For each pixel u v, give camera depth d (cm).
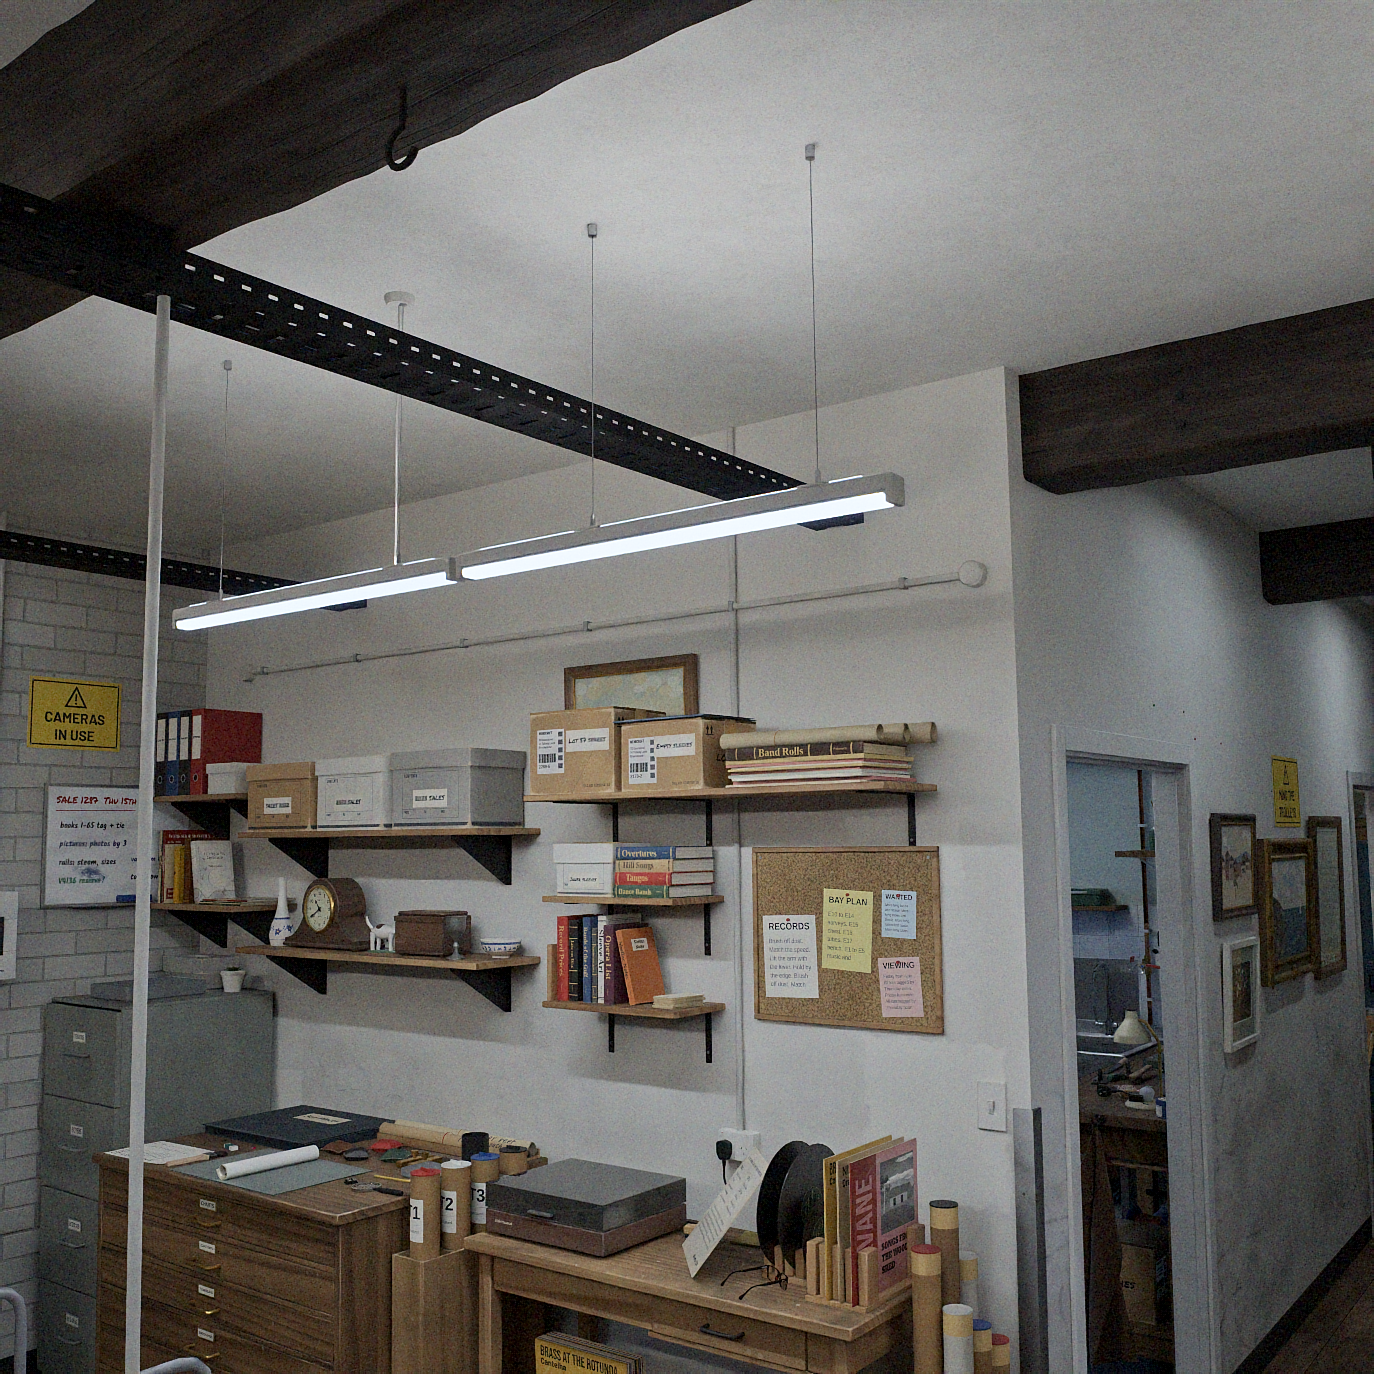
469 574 275.4
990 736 341.2
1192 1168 428.3
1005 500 343.9
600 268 285.5
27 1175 473.2
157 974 519.5
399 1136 432.6
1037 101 221.4
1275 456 331.8
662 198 254.4
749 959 379.0
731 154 238.2
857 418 372.3
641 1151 396.1
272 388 357.7
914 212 261.1
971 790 343.1
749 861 381.7
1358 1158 605.8
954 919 343.0
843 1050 358.9
